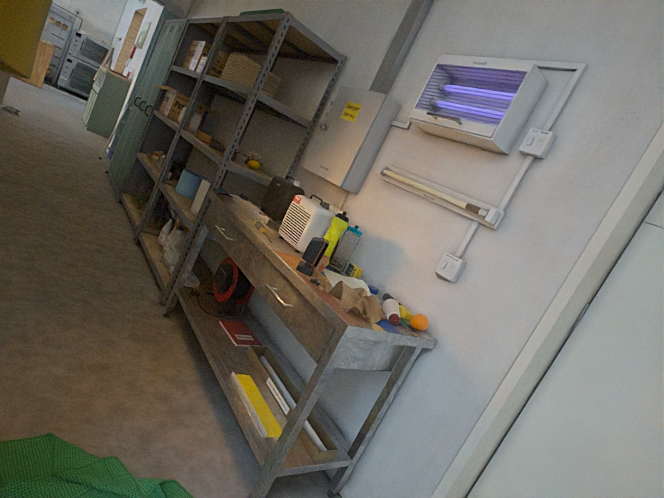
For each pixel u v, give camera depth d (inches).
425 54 75.46
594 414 47.92
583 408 48.86
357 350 53.69
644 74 47.73
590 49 53.12
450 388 55.85
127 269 103.53
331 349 49.05
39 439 49.84
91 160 189.83
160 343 80.44
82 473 48.10
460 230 60.79
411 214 68.52
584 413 48.67
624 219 46.27
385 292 68.51
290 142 103.65
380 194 75.13
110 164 177.76
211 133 145.98
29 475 45.34
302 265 58.64
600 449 46.71
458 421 53.90
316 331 51.94
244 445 65.29
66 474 46.81
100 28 401.80
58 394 57.54
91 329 74.44
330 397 71.87
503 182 57.57
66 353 65.78
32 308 72.17
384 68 80.13
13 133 170.60
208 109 143.63
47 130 204.54
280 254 62.22
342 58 93.55
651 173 45.00
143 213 122.76
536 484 50.51
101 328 76.09
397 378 59.38
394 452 59.80
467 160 62.93
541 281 50.52
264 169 110.28
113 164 172.81
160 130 150.88
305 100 103.29
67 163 166.75
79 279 88.41
